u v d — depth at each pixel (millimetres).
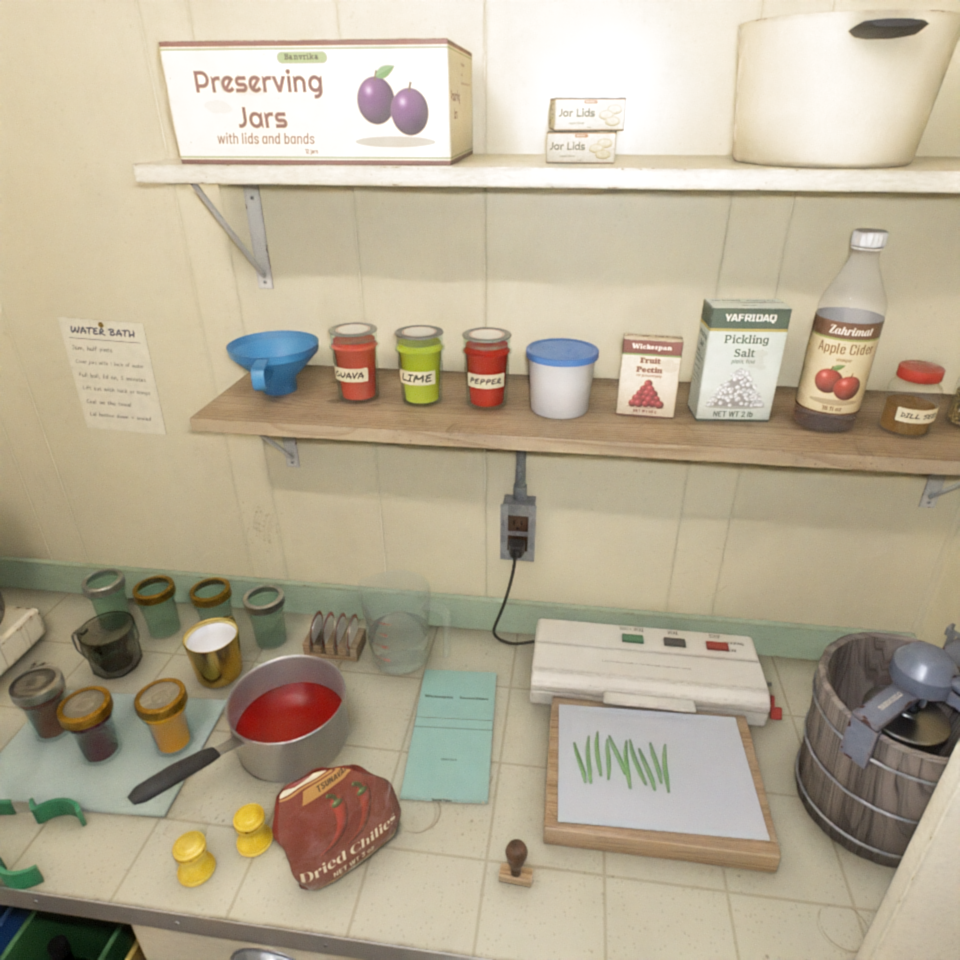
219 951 894
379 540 1252
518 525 1145
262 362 907
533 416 915
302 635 1271
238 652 1152
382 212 976
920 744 837
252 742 951
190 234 1029
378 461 1173
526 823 937
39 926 1355
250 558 1314
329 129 719
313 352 960
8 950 1284
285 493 1231
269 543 1290
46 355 1162
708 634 1174
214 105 719
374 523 1236
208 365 1130
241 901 845
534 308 1012
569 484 1144
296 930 816
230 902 844
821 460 820
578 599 1255
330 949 821
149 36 909
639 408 908
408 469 1172
